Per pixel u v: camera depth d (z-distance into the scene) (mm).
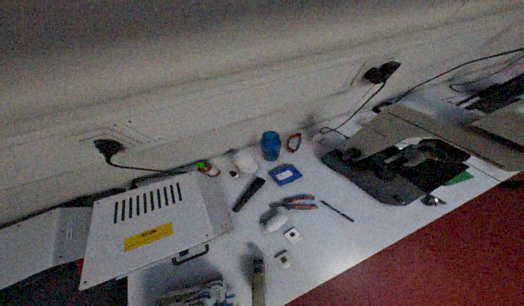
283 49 300
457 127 241
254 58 294
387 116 321
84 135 244
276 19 245
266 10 229
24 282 344
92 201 507
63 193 465
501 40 542
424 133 284
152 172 558
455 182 500
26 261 332
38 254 339
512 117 187
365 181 471
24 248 348
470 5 387
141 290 380
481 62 836
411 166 350
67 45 184
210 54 256
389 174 464
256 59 297
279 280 378
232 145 605
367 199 491
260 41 268
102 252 291
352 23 305
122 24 185
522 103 190
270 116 513
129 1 171
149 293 376
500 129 201
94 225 324
